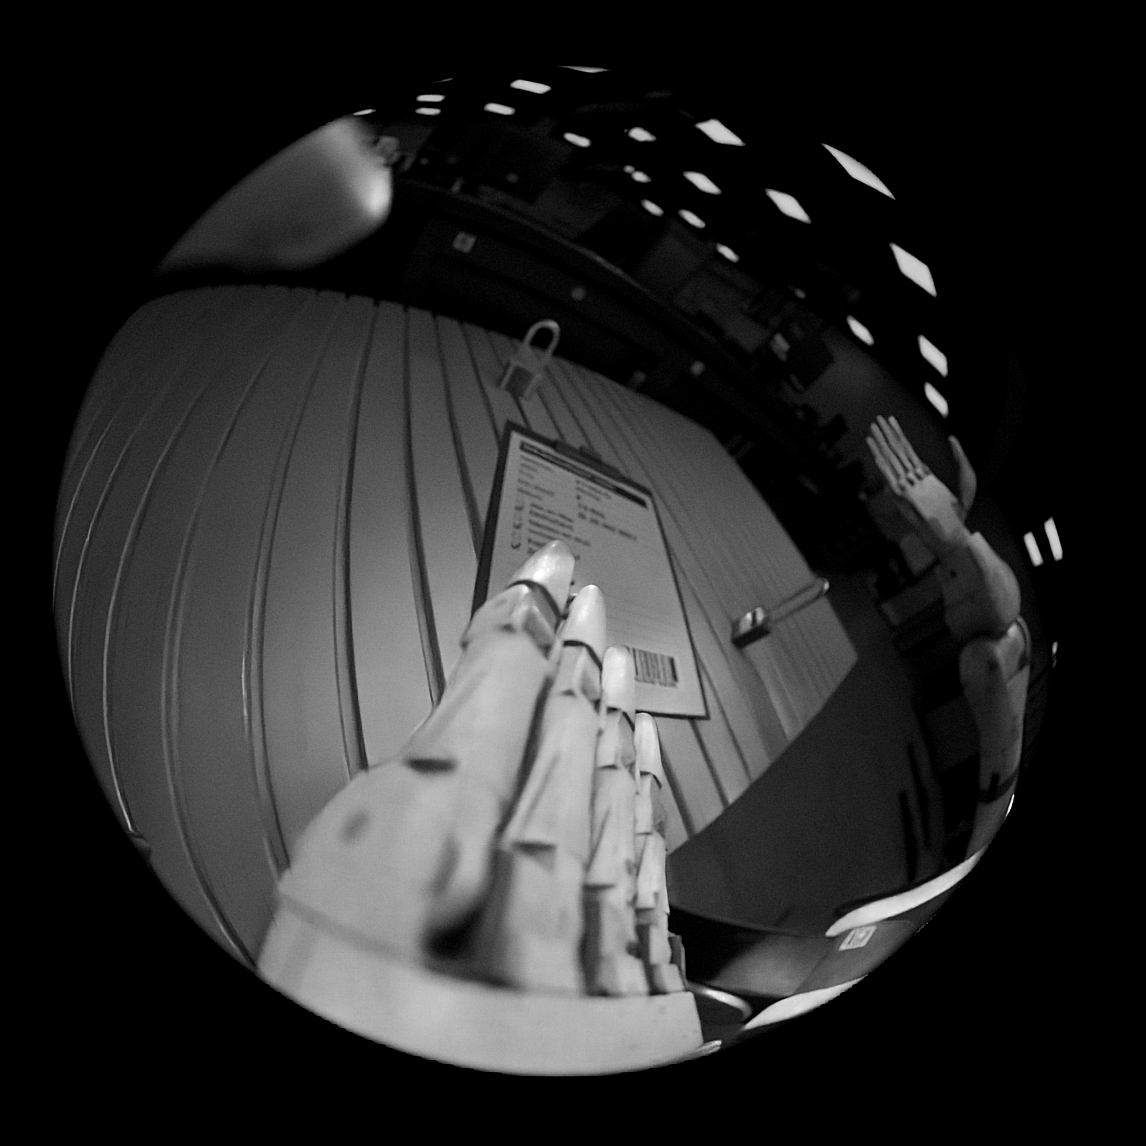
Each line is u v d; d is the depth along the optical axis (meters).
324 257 0.702
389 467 0.263
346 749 0.147
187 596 0.131
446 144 0.596
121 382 0.121
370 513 0.230
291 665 0.152
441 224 0.417
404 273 0.478
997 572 0.186
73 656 0.053
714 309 9.215
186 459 0.161
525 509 0.315
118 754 0.060
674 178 4.293
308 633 0.166
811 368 1.452
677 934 0.274
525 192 0.877
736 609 0.431
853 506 2.406
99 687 0.066
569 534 0.327
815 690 0.440
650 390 0.902
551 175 0.822
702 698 0.296
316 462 0.227
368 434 0.270
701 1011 0.146
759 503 0.828
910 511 0.283
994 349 1.094
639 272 0.965
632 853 0.053
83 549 0.079
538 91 1.740
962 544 0.232
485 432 0.359
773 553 0.658
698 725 0.279
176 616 0.128
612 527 0.373
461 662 0.051
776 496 1.720
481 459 0.329
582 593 0.104
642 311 0.679
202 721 0.109
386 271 0.842
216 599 0.142
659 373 0.856
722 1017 0.122
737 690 0.336
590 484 0.401
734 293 8.517
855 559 4.249
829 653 0.554
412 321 0.440
